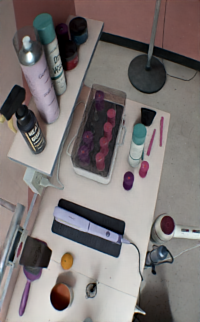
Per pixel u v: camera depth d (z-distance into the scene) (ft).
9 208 1.591
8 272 2.467
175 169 6.027
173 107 6.710
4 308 2.409
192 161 6.077
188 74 7.134
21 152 1.992
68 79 2.246
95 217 2.863
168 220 2.622
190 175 5.942
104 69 7.345
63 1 2.378
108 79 7.190
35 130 1.733
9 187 2.156
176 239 5.395
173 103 6.760
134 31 7.049
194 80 7.040
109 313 2.476
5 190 2.091
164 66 7.284
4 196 2.093
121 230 2.793
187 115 6.591
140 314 4.857
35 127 1.718
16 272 2.593
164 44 6.984
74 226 2.790
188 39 6.463
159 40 6.943
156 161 3.096
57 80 2.026
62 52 2.170
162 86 6.924
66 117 2.091
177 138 6.344
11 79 1.807
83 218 2.650
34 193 2.789
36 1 1.864
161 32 6.681
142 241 2.743
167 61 7.358
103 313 2.480
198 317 4.712
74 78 2.246
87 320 2.402
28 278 2.613
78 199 2.972
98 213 2.883
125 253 2.705
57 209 2.604
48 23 1.588
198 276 5.045
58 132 2.040
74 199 2.975
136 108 3.408
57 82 2.045
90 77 7.257
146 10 6.290
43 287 2.610
